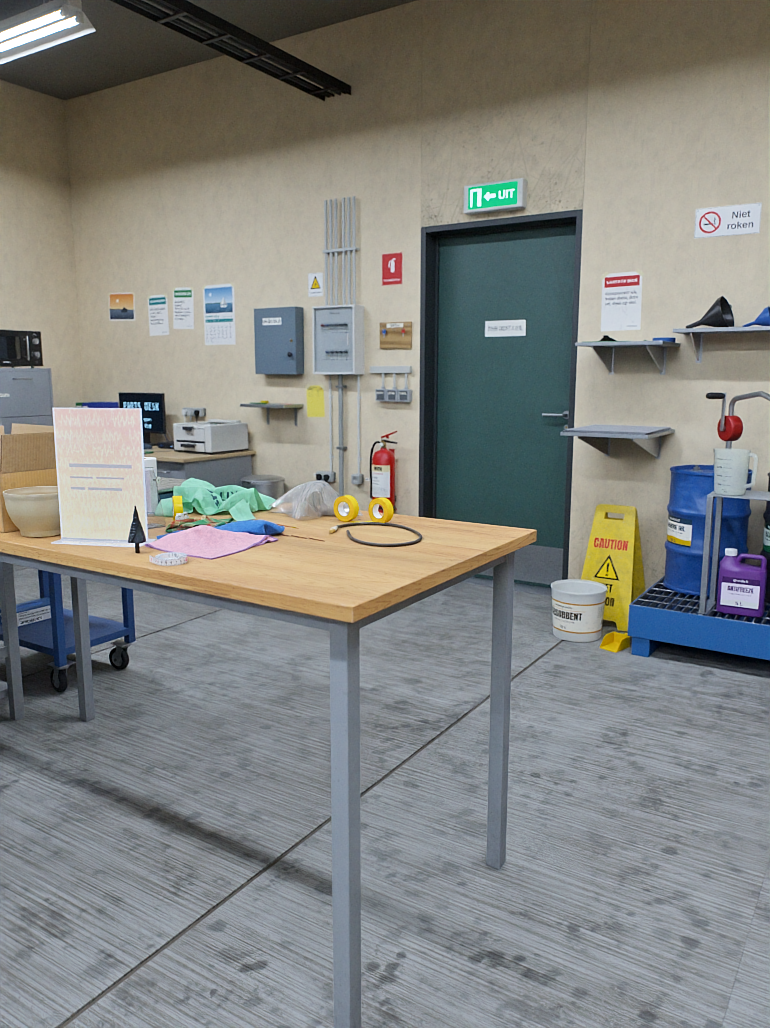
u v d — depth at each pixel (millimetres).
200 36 4121
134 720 3015
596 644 3872
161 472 5304
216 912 1941
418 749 2788
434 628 4112
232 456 5575
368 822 2331
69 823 2324
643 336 4214
